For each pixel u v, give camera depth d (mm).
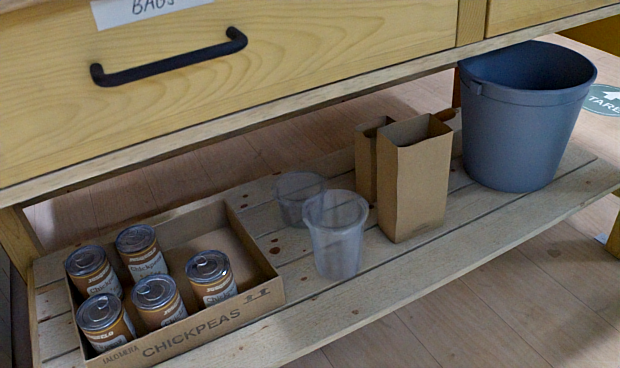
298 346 785
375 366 989
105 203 1526
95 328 701
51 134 363
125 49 358
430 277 881
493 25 523
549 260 1178
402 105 1884
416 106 1870
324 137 1738
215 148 1740
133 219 1449
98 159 394
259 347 789
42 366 779
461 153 1193
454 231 973
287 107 456
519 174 1012
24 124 349
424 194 908
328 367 997
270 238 1003
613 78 1953
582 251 1190
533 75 1106
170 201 1508
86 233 1412
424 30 482
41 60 332
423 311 1093
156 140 411
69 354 797
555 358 957
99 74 332
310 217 1054
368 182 1038
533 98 882
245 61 410
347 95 1342
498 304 1087
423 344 1022
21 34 317
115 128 386
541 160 985
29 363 1045
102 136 384
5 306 1127
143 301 745
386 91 1991
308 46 431
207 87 406
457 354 993
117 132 388
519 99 893
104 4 334
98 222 1450
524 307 1071
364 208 1055
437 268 897
